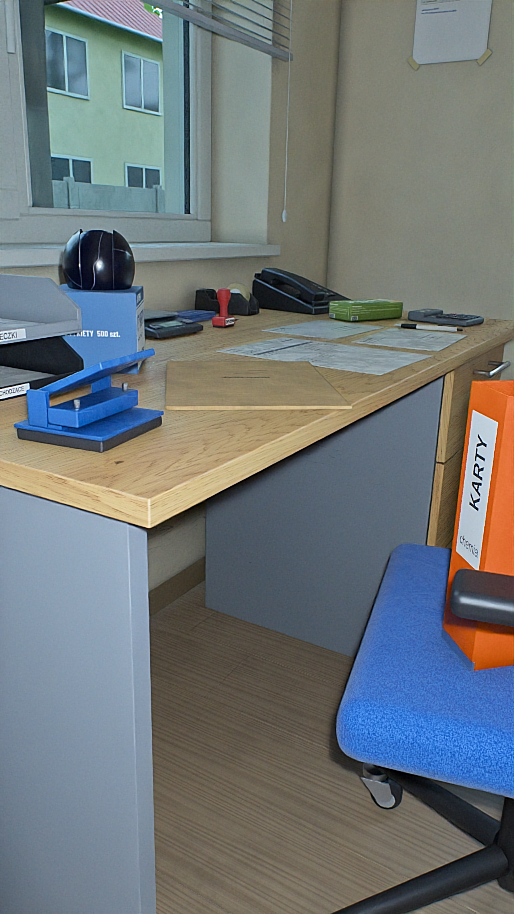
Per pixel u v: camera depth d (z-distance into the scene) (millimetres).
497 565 775
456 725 727
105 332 973
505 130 1978
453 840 1171
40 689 715
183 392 873
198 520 1948
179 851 1136
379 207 2211
